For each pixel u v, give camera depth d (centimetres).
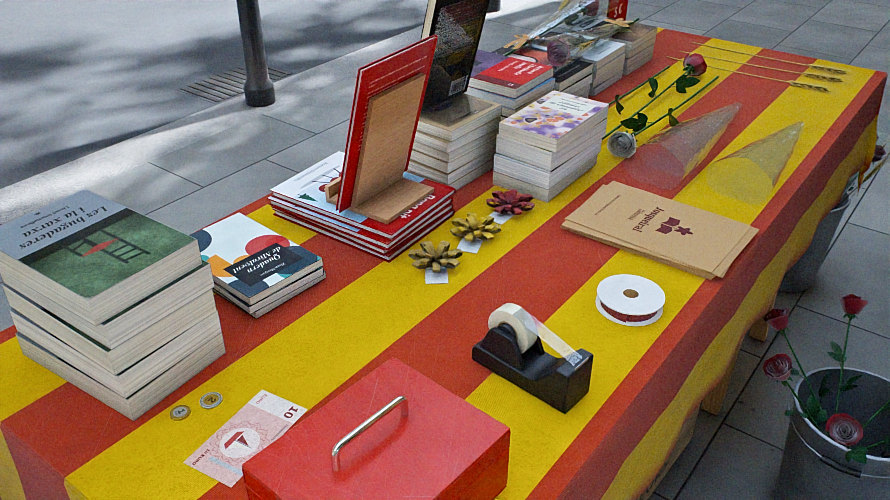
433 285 108.7
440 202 120.8
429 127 126.7
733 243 115.3
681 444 178.6
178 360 90.0
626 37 176.2
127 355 83.6
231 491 78.7
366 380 80.1
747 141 148.5
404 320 102.1
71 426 86.2
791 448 158.3
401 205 116.4
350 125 104.9
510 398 90.0
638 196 127.1
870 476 143.7
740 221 123.5
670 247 114.3
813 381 162.9
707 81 175.0
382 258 114.1
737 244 115.3
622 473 96.6
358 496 67.7
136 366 84.9
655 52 191.6
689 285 108.8
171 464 81.6
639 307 101.2
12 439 85.8
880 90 177.8
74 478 80.1
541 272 111.5
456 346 97.7
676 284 109.0
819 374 162.7
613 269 112.1
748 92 169.5
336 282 109.3
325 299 106.0
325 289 107.9
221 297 106.4
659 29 207.2
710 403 192.0
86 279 80.4
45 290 82.9
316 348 97.3
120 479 79.9
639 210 123.3
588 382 89.6
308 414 87.7
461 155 129.3
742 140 148.9
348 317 102.6
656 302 102.1
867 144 186.9
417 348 97.4
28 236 87.5
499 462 75.4
